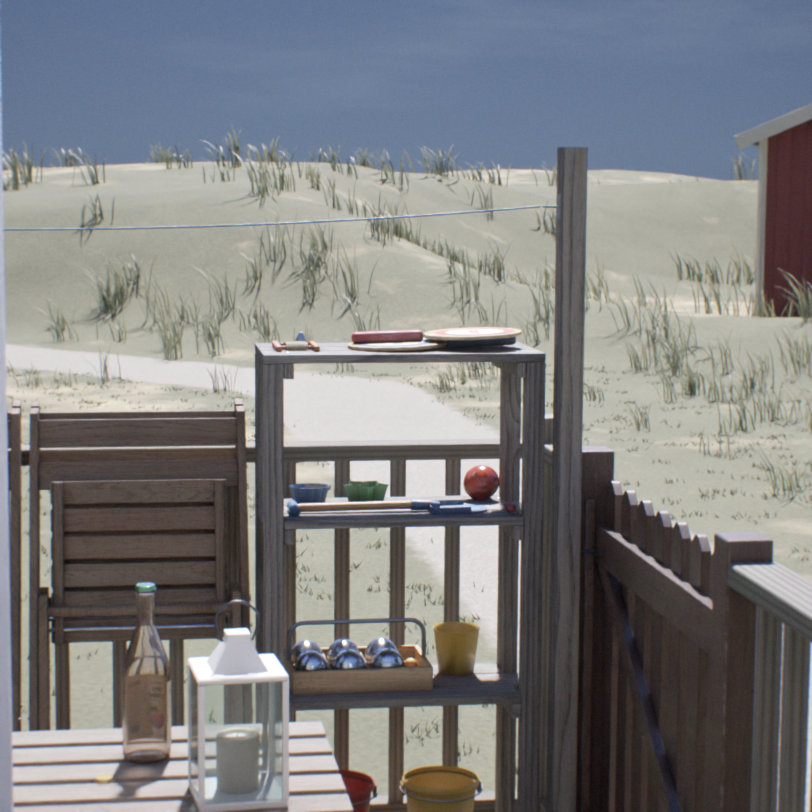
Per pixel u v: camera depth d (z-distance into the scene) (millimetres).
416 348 3889
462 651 4107
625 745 3784
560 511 3890
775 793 2895
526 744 3985
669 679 3466
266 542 3854
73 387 13927
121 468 4037
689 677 3342
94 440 4043
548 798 4000
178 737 2838
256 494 4084
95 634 3969
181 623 3996
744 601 2954
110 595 3978
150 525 3999
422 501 3981
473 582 7284
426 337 3965
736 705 2972
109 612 3930
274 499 3846
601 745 3972
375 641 4115
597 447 3954
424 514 3945
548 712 3992
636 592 3603
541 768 4367
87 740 2820
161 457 4119
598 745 3977
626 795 3796
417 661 4148
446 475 4286
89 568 3976
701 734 3303
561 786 3960
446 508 3946
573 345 3853
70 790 2590
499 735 4226
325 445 4206
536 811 4006
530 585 3946
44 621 3901
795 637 2742
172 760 2745
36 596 3937
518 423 4148
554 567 3923
